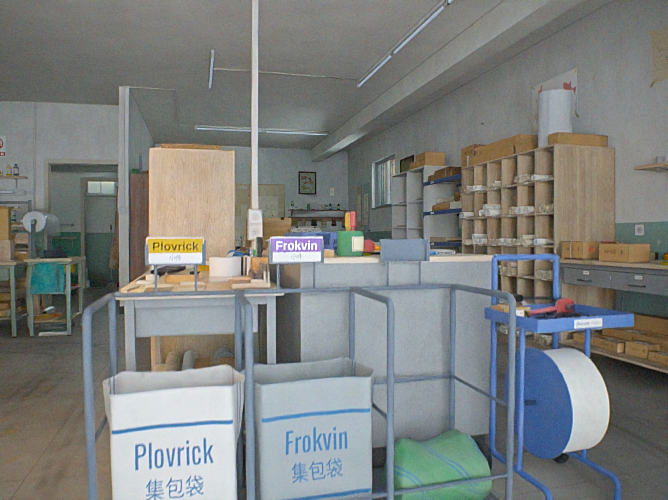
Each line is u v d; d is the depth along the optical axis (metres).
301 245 1.941
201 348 3.338
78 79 6.150
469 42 4.679
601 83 4.228
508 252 4.690
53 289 4.882
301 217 11.289
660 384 3.291
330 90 6.784
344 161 11.550
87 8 4.219
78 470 2.089
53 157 7.185
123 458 1.461
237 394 1.600
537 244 4.144
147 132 8.961
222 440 1.540
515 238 4.707
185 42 5.045
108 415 1.537
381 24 4.649
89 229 10.163
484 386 2.252
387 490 1.604
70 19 4.424
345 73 6.073
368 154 10.203
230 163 3.367
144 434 1.497
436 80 5.499
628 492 1.884
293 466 1.604
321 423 1.635
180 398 1.552
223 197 3.359
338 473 1.640
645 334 3.511
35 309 5.472
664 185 3.647
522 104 5.310
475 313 2.233
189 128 9.083
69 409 2.851
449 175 5.979
